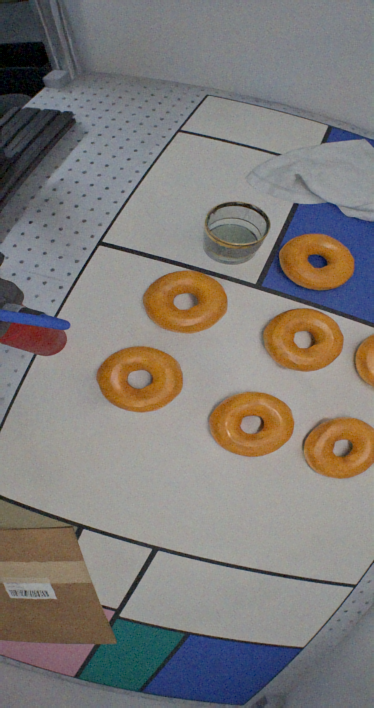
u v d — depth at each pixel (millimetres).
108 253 608
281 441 545
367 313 603
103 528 560
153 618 541
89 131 638
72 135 636
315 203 623
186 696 514
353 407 586
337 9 342
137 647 531
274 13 391
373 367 557
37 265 611
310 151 634
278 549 559
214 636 537
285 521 565
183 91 654
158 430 579
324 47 449
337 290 606
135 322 596
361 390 589
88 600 538
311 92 588
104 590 546
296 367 561
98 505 564
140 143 635
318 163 619
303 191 622
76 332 593
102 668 522
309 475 574
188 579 551
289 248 578
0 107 1456
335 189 615
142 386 585
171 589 549
